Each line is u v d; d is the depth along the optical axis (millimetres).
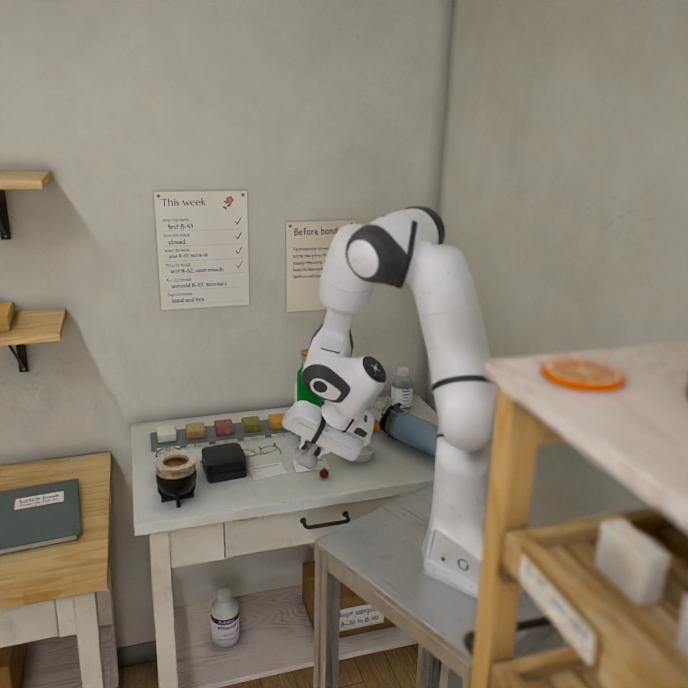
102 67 1708
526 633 1192
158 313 1936
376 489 1693
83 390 1942
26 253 1788
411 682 2221
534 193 1594
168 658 1700
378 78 1914
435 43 1931
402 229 1204
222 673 1959
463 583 1294
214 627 2036
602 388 664
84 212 1798
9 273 1791
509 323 1740
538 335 1620
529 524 1724
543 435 751
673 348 792
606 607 674
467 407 1169
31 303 1829
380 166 1994
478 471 1278
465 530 1297
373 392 1494
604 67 1342
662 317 1241
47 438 1954
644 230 1268
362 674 2246
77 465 1928
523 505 764
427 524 1484
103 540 1607
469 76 1849
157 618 1656
